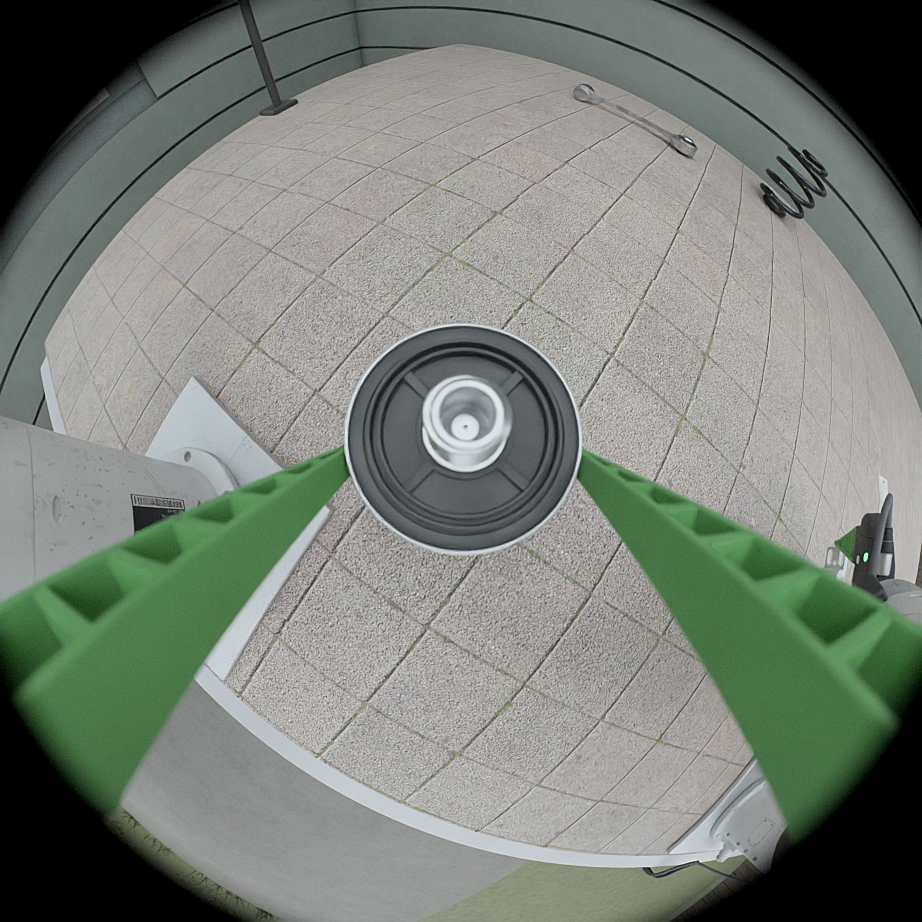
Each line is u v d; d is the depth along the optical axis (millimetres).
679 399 242
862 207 215
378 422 101
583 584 214
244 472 207
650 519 60
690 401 243
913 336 276
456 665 200
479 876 730
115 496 98
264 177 277
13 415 312
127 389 221
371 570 209
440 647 202
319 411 226
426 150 288
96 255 395
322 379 230
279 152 290
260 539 55
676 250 277
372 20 388
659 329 253
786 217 349
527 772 183
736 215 314
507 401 89
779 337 270
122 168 296
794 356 267
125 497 105
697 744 186
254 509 55
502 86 349
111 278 247
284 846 700
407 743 186
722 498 229
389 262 251
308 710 186
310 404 227
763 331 268
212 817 683
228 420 213
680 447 235
